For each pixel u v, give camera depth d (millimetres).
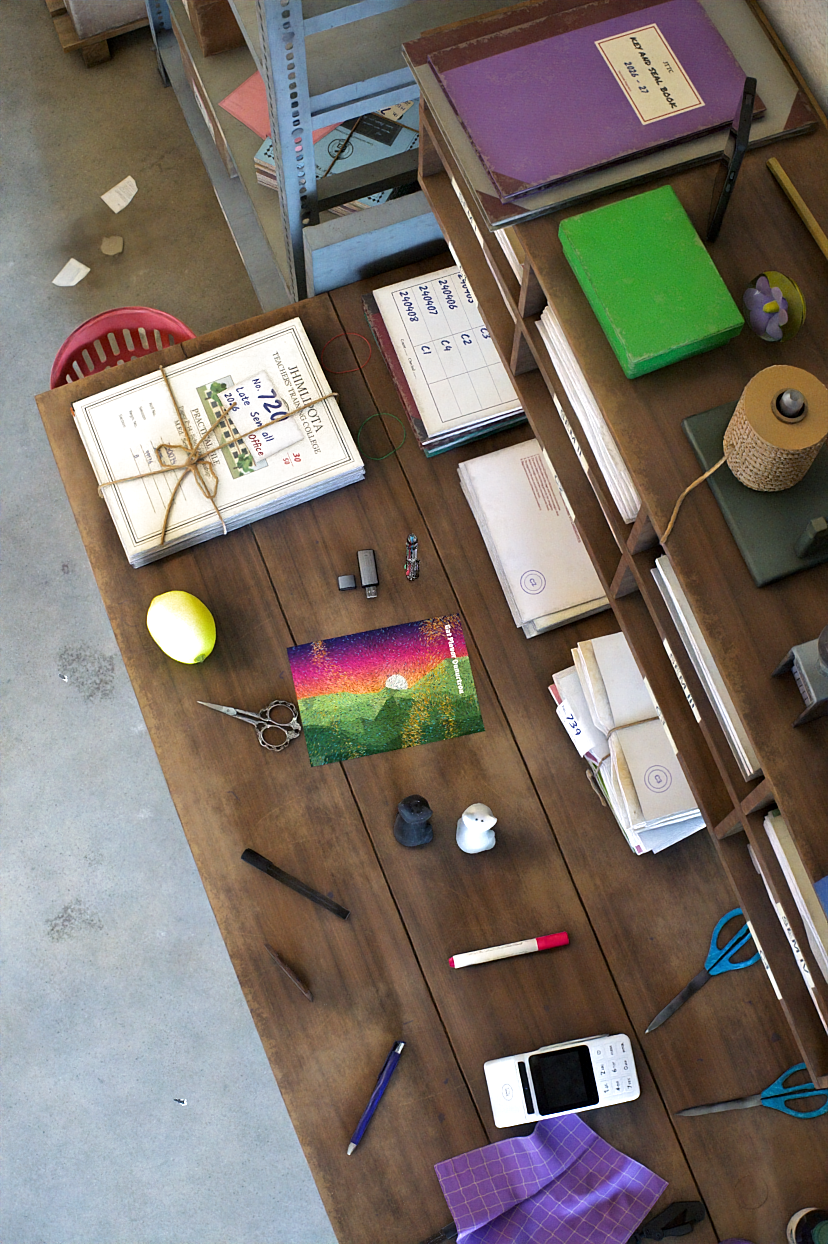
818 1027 1527
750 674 1367
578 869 1934
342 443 2046
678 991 1891
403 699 1993
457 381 2057
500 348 1731
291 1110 1855
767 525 1390
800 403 1299
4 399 2941
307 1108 1855
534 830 1947
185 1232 2527
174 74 3001
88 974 2647
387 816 1953
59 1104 2586
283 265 2454
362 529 2056
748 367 1448
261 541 2052
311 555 2047
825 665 1234
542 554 2021
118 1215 2534
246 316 2984
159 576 2040
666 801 1805
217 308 2989
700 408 1436
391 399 2106
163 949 2659
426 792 1961
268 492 2028
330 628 2020
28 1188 2546
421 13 1917
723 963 1895
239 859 1939
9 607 2828
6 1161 2558
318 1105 1856
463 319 2082
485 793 1960
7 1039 2616
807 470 1388
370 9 1756
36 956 2656
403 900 1924
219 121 2531
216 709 1988
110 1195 2544
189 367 2076
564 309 1464
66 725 2767
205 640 1953
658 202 1446
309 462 2039
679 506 1410
